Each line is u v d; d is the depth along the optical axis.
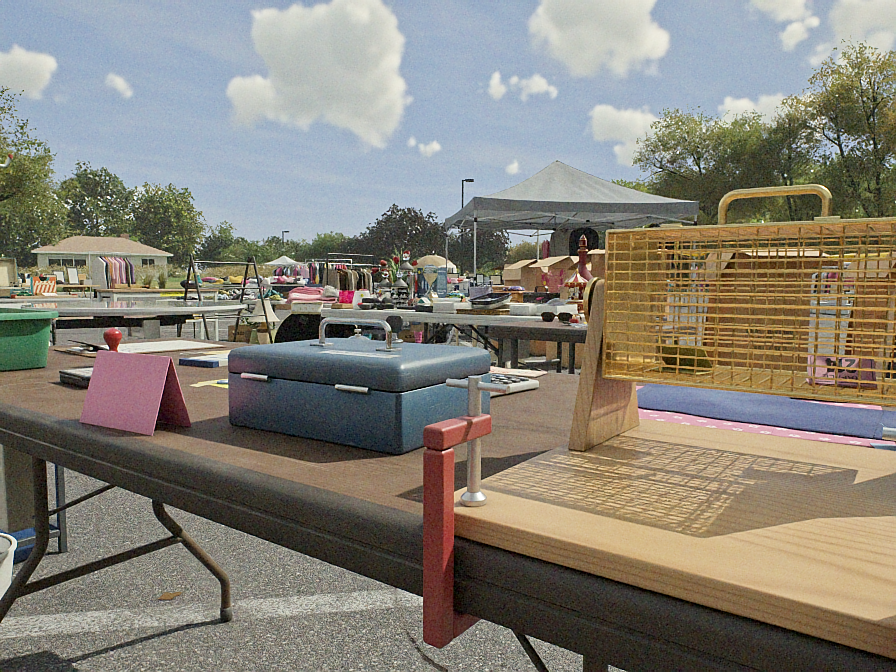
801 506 0.444
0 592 1.770
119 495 2.787
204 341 1.788
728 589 0.331
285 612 1.813
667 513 0.430
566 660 1.591
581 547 0.378
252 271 36.224
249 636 1.690
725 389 0.515
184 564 2.115
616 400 0.638
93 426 0.749
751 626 0.326
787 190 0.575
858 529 0.403
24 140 35.070
